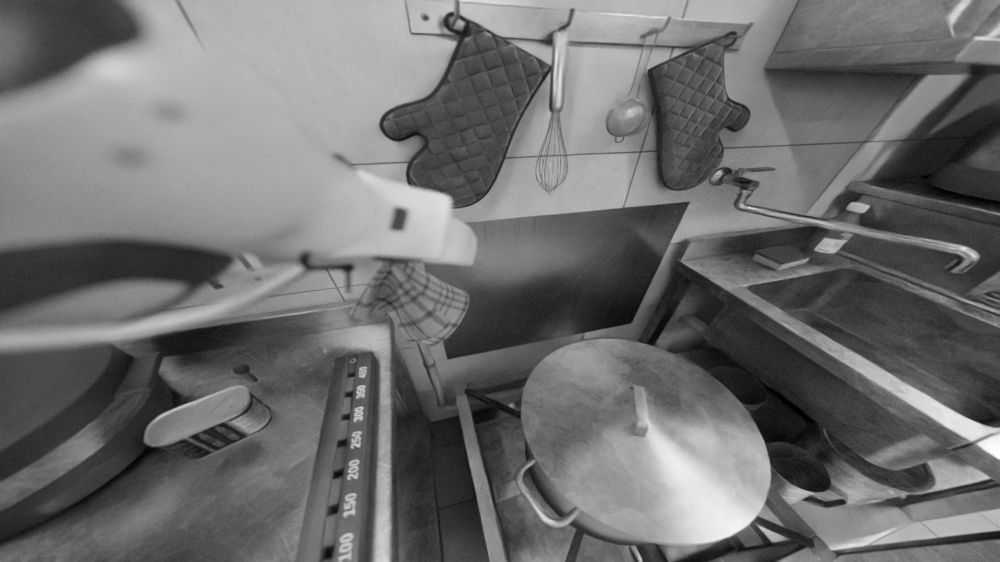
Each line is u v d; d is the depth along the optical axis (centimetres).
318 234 16.8
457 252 26.8
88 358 39.3
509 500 84.8
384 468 41.4
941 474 88.0
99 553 33.6
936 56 36.7
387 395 51.0
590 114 51.6
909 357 73.1
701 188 70.2
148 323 12.3
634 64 48.0
